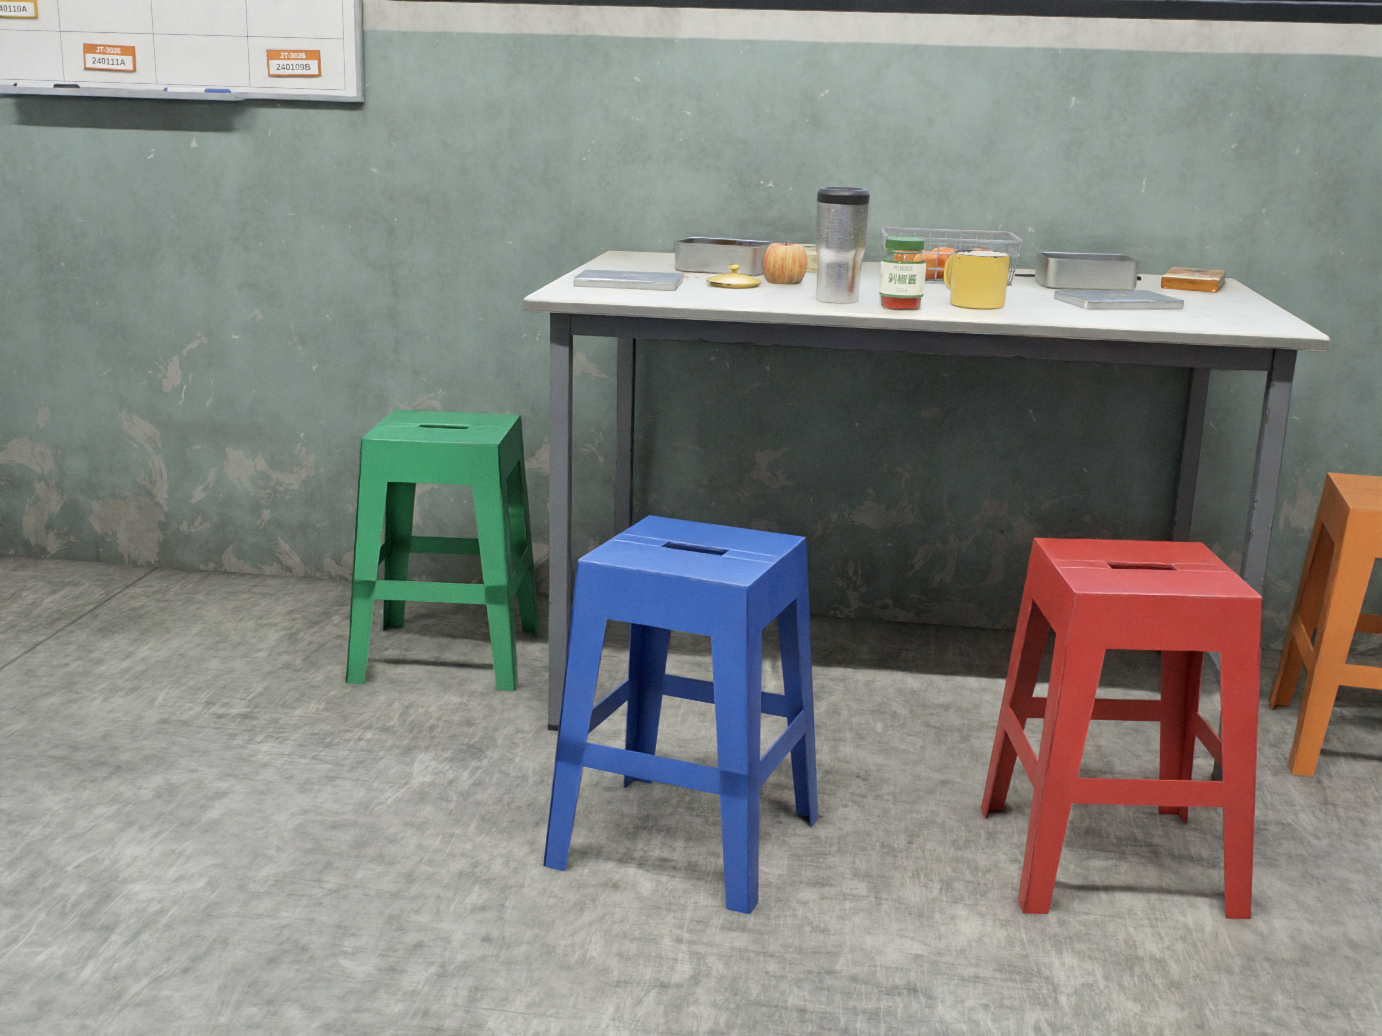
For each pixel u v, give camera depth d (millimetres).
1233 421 2982
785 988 1891
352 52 3010
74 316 3261
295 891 2079
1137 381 2987
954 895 2119
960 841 2271
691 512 3188
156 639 2969
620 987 1883
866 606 3191
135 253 3203
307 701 2701
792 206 2987
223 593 3237
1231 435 2990
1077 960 1970
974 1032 1814
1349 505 2442
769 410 3105
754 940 1994
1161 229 2903
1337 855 2262
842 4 2901
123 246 3203
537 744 2556
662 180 3009
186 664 2850
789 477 3138
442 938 1977
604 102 2983
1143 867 2211
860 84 2907
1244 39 2792
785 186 2979
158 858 2155
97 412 3315
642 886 2119
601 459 3184
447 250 3108
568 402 2449
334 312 3178
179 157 3133
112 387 3294
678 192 3011
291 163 3104
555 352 2428
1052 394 3017
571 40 2960
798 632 2186
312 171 3102
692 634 3080
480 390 3180
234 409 3268
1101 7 2839
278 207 3133
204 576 3340
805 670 2224
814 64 2909
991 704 2776
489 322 3137
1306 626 2750
